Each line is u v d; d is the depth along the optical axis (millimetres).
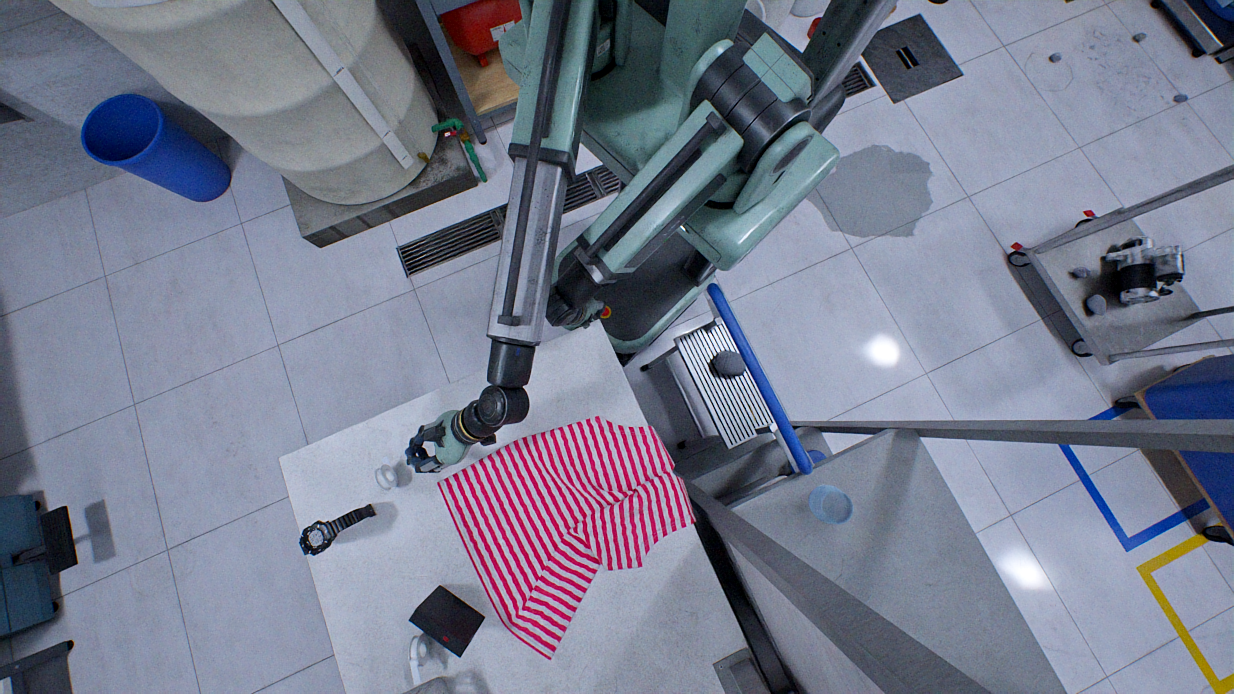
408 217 1867
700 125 554
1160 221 1856
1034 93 1982
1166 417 1527
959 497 1636
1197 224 1853
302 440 1683
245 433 1689
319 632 1550
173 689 1516
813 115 700
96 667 1530
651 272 1540
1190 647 1534
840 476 809
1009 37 2043
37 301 1796
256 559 1599
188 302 1794
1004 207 1871
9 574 1461
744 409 1249
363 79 1311
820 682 546
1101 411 1698
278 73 1132
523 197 551
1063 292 1644
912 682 286
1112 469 1655
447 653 753
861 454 817
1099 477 1649
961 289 1798
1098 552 1597
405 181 1723
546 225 588
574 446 819
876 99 1978
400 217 1867
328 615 765
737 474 1175
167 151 1615
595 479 806
